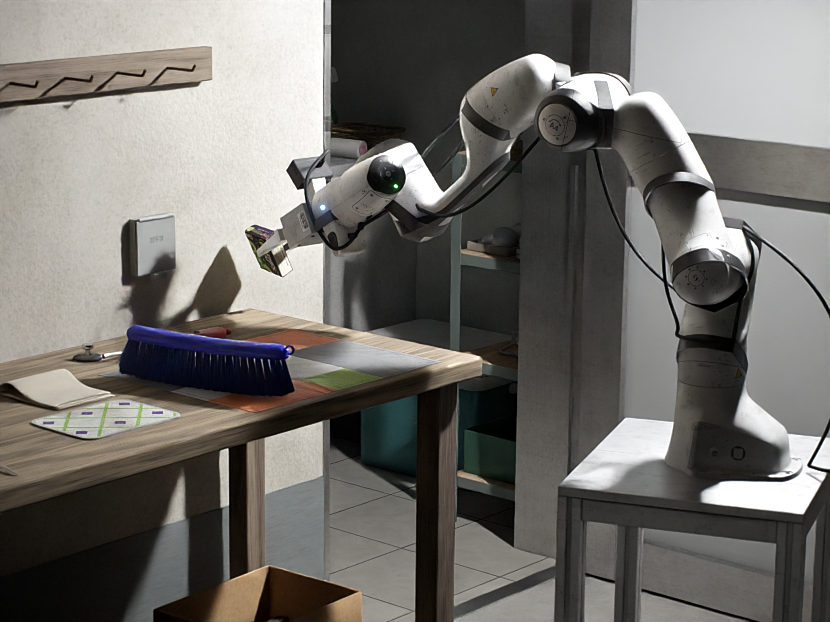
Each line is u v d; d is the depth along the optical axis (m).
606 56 4.659
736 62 4.465
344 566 4.974
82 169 3.652
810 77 4.356
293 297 4.101
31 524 3.685
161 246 3.791
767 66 4.418
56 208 3.622
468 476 5.273
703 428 3.442
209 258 3.914
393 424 5.678
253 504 3.970
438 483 3.637
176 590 3.973
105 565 3.826
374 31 5.974
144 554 3.896
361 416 5.755
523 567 4.981
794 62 4.375
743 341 3.445
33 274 3.605
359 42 6.018
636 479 3.422
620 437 3.660
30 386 3.330
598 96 3.430
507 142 3.578
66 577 3.759
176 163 3.816
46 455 3.026
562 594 3.418
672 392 4.705
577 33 4.757
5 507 2.880
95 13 3.623
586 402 4.845
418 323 5.842
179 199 3.835
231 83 3.890
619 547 3.798
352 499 5.475
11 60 3.503
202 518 3.996
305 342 3.707
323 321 4.175
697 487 3.383
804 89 4.369
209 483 4.002
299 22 4.001
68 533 3.753
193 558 3.994
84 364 3.544
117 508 3.833
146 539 3.894
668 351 4.695
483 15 5.712
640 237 4.696
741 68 4.460
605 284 4.758
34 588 3.707
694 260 3.333
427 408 3.623
